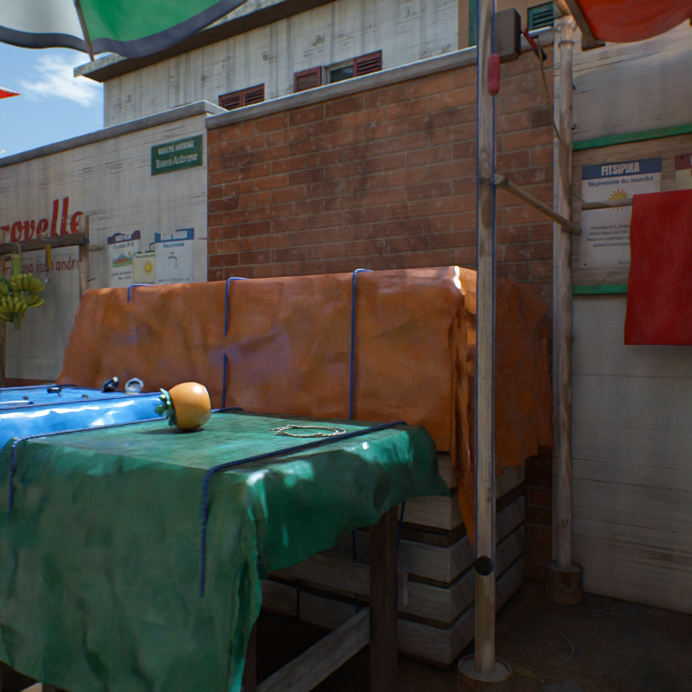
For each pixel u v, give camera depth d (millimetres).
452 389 1803
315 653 1507
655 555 2329
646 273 2192
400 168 2894
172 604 1154
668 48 2294
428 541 1912
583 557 2468
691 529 2264
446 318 1821
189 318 2383
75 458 1358
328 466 1308
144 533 1199
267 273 3329
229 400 2259
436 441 1833
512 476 2373
